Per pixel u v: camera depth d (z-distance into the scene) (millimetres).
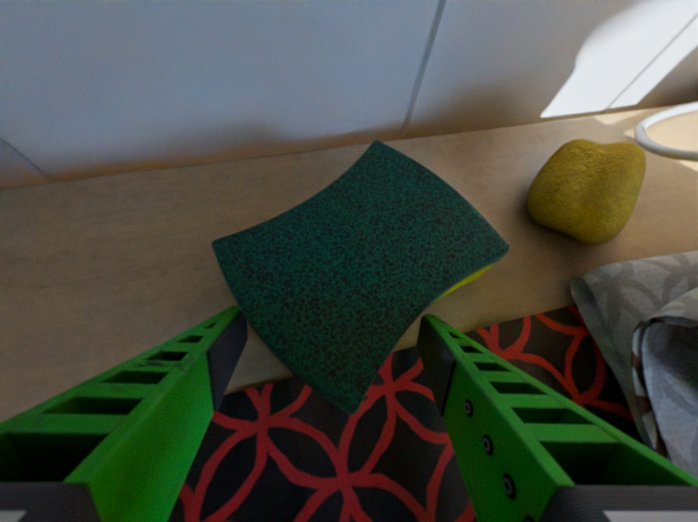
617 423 106
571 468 52
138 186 134
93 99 123
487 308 122
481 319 120
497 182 153
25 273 113
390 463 95
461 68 152
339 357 81
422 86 156
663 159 171
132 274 116
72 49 106
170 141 149
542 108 193
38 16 96
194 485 89
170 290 115
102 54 110
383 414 101
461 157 158
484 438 58
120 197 131
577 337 119
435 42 137
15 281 111
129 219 126
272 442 95
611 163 127
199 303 113
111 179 134
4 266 113
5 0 92
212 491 89
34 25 98
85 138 137
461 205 109
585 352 117
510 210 146
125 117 133
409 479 94
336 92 147
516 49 150
